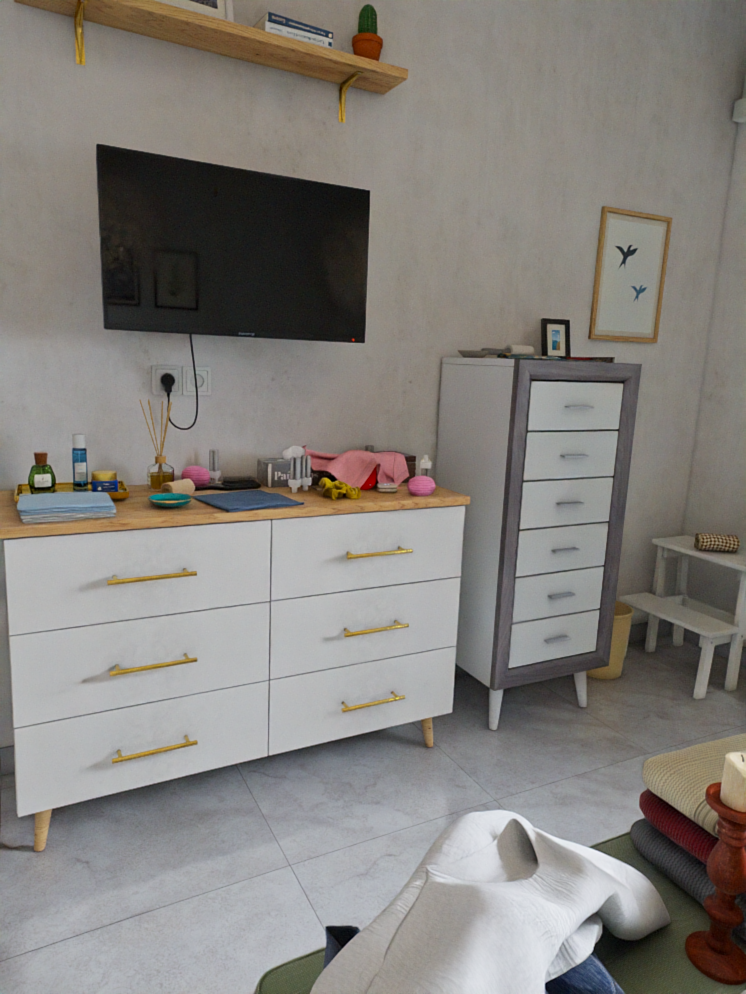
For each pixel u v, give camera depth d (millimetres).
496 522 2184
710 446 3027
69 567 1574
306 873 1663
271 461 2080
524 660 2293
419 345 2374
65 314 1867
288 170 2066
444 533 2033
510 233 2459
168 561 1674
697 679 2623
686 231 2839
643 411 2919
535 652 2309
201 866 1674
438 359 2419
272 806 1900
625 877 939
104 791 1708
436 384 2434
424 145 2249
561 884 824
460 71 2259
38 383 1867
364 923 1526
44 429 1894
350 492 1919
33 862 1674
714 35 2713
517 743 2261
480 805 1940
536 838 917
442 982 666
